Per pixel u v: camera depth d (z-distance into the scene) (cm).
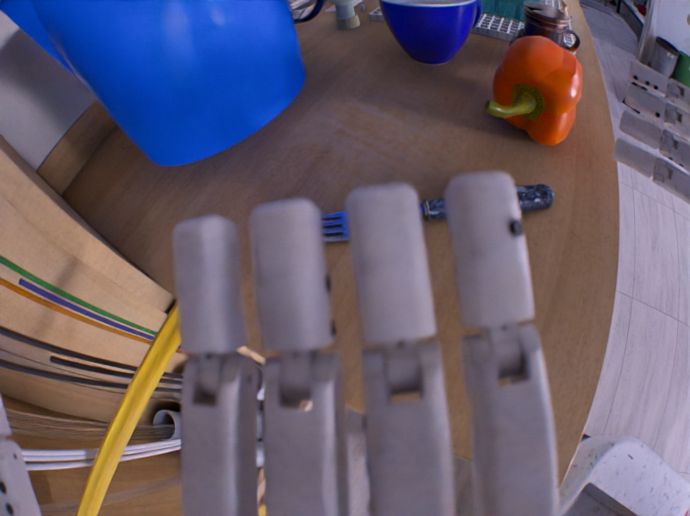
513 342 5.4
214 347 6.1
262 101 26.3
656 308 85.6
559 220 18.3
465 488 77.2
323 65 32.3
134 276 20.2
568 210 18.5
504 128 23.0
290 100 29.2
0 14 11.9
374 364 5.8
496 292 5.4
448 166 22.0
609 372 81.8
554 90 16.7
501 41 30.3
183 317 6.3
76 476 27.2
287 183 24.0
